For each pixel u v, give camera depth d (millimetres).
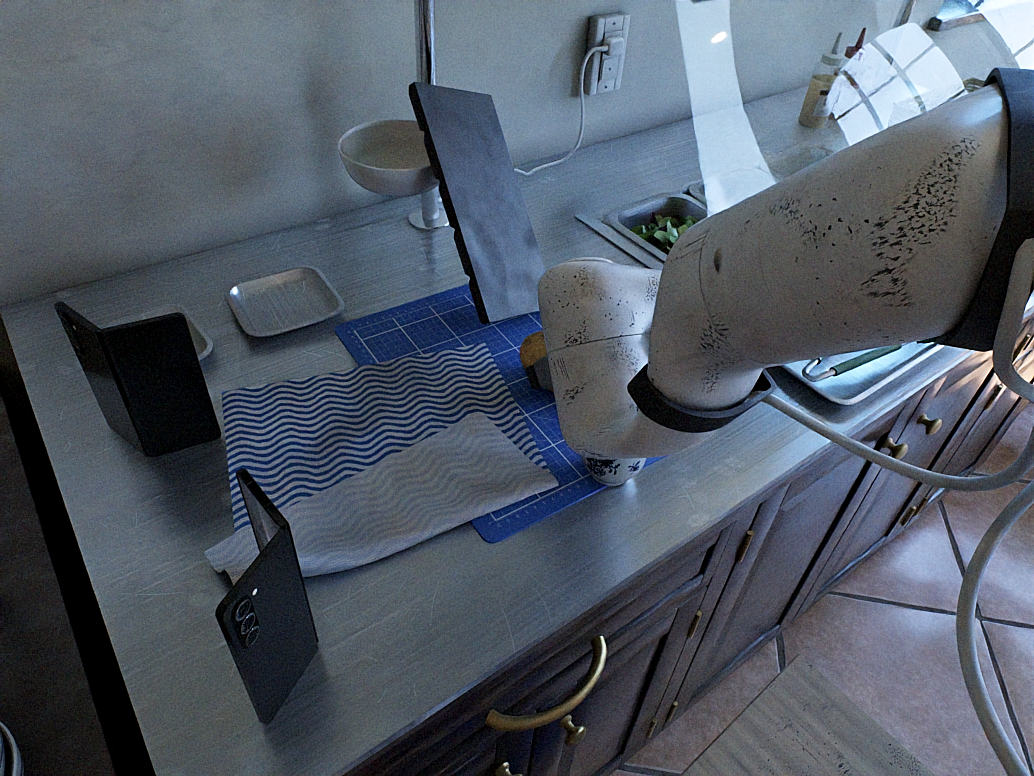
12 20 719
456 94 854
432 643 577
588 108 1250
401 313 893
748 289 319
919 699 1456
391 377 803
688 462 740
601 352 483
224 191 946
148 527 642
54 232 851
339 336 852
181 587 600
